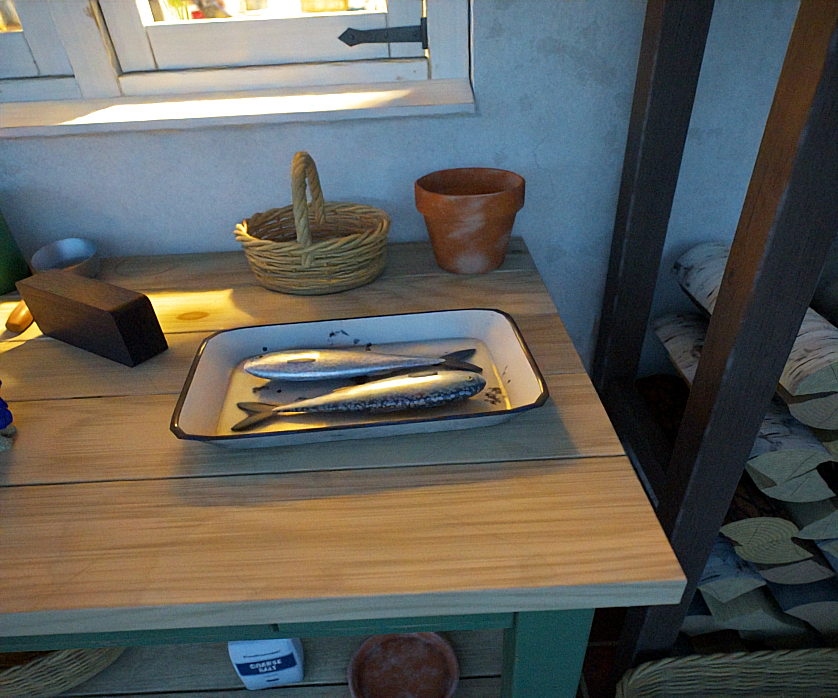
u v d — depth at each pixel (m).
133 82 0.738
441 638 0.841
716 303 0.536
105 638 0.465
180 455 0.472
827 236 0.450
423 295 0.686
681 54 0.630
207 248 0.840
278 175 0.780
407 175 0.784
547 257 0.862
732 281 0.506
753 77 0.721
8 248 0.729
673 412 0.850
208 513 0.418
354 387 0.509
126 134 0.743
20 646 0.473
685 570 0.712
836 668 0.825
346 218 0.772
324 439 0.468
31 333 0.653
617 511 0.402
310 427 0.490
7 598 0.367
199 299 0.704
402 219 0.821
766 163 0.446
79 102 0.740
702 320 0.835
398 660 0.833
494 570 0.367
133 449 0.481
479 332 0.593
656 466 0.738
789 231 0.447
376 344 0.594
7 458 0.479
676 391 0.889
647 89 0.655
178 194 0.792
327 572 0.372
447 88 0.726
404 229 0.830
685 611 0.768
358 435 0.467
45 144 0.748
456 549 0.382
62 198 0.790
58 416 0.523
